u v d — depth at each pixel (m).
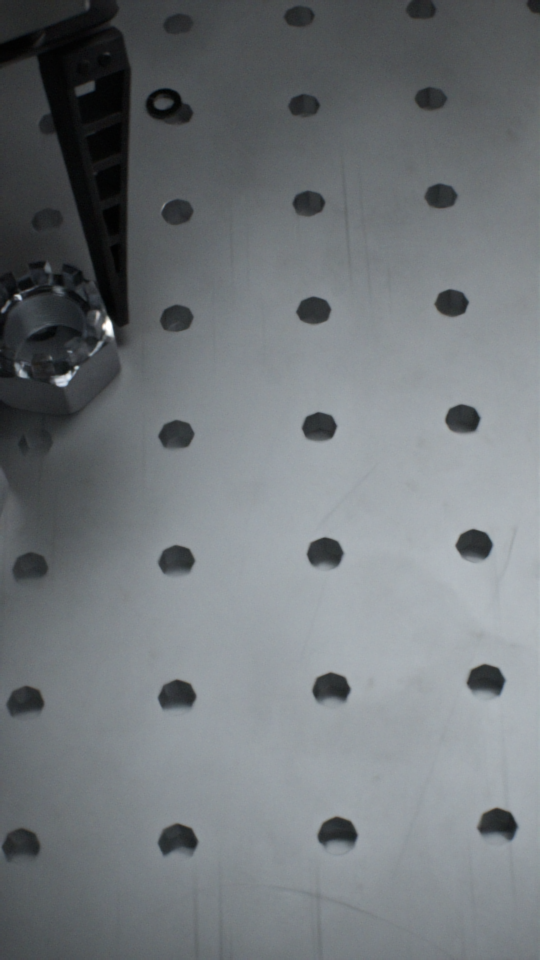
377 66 0.691
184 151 0.676
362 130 0.676
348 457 0.606
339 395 0.618
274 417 0.615
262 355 0.628
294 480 0.603
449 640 0.571
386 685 0.564
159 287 0.645
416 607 0.577
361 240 0.650
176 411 0.619
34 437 0.624
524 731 0.554
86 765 0.558
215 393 0.622
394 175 0.664
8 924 0.533
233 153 0.674
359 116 0.679
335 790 0.548
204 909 0.532
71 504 0.604
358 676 0.567
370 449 0.607
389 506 0.596
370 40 0.698
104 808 0.550
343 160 0.669
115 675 0.572
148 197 0.666
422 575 0.583
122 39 0.561
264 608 0.580
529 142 0.668
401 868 0.535
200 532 0.595
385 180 0.663
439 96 0.688
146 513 0.600
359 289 0.639
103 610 0.584
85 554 0.594
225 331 0.634
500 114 0.676
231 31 0.705
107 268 0.609
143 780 0.554
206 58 0.699
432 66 0.690
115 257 0.613
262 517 0.597
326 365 0.624
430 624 0.574
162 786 0.553
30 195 0.671
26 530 0.600
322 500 0.598
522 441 0.605
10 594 0.589
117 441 0.615
